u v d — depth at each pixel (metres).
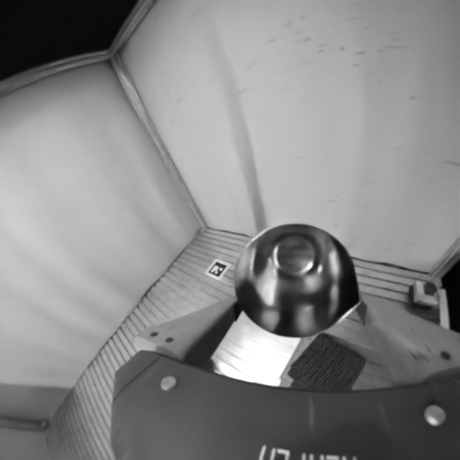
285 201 0.527
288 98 0.296
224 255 0.739
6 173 0.230
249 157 0.472
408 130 0.197
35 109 0.245
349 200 0.387
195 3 0.184
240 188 0.589
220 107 0.391
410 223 0.313
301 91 0.270
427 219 0.273
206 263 0.738
